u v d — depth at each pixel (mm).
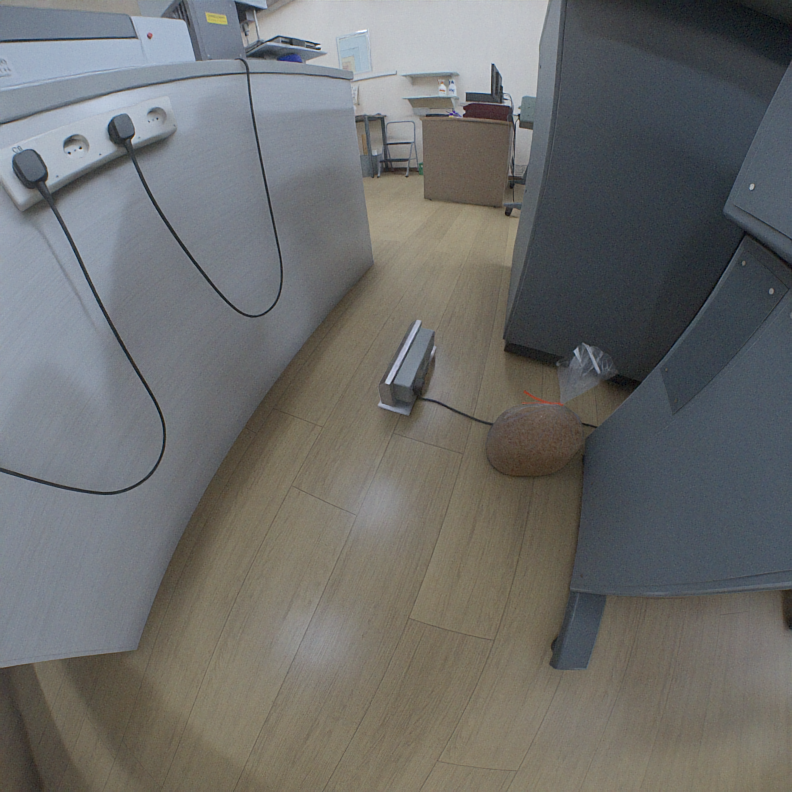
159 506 445
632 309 499
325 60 1735
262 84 312
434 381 772
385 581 471
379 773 177
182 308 434
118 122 111
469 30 1145
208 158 331
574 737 179
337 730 252
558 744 177
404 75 1773
